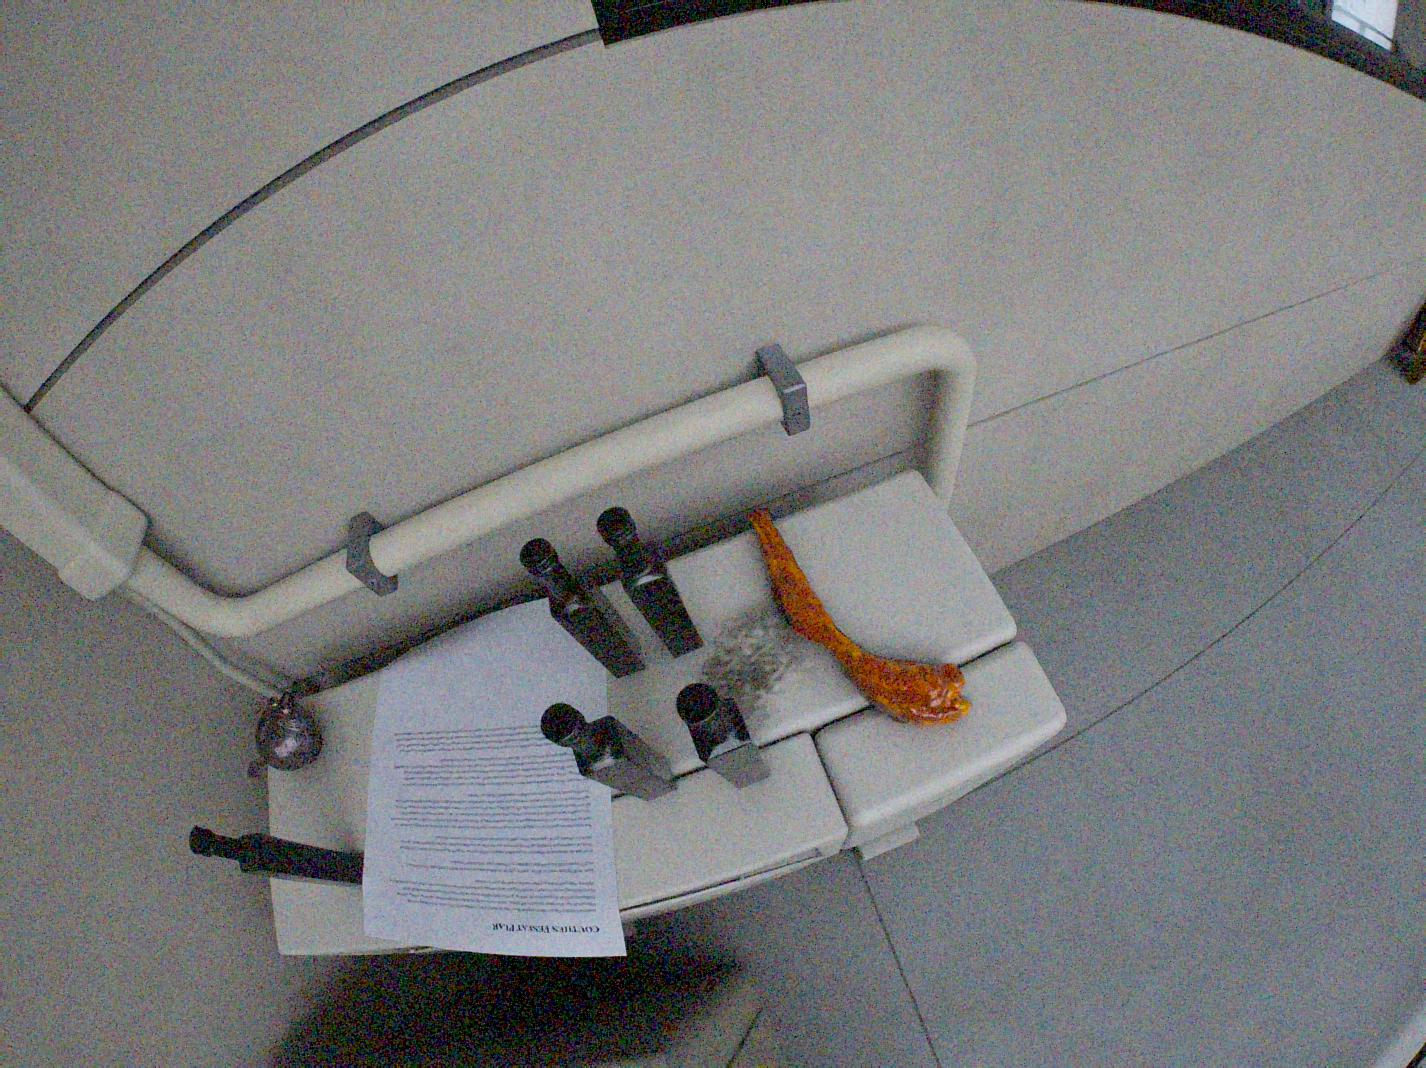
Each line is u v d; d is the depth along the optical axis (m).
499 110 0.248
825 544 0.447
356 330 0.319
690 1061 0.343
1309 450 0.941
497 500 0.421
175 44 0.137
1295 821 0.592
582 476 0.424
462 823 0.376
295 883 0.361
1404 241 0.557
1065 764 0.783
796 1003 0.676
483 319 0.349
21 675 0.240
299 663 0.567
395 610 0.551
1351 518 0.825
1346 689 0.664
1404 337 0.992
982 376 0.547
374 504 0.436
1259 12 0.237
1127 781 0.738
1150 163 0.369
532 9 0.209
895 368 0.430
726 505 0.587
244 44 0.159
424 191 0.269
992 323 0.490
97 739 0.303
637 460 0.427
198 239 0.228
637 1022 0.443
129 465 0.305
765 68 0.269
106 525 0.291
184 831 0.359
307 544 0.441
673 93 0.270
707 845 0.344
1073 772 0.772
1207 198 0.412
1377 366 1.002
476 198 0.284
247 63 0.168
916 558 0.425
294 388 0.330
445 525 0.421
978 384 0.556
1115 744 0.775
